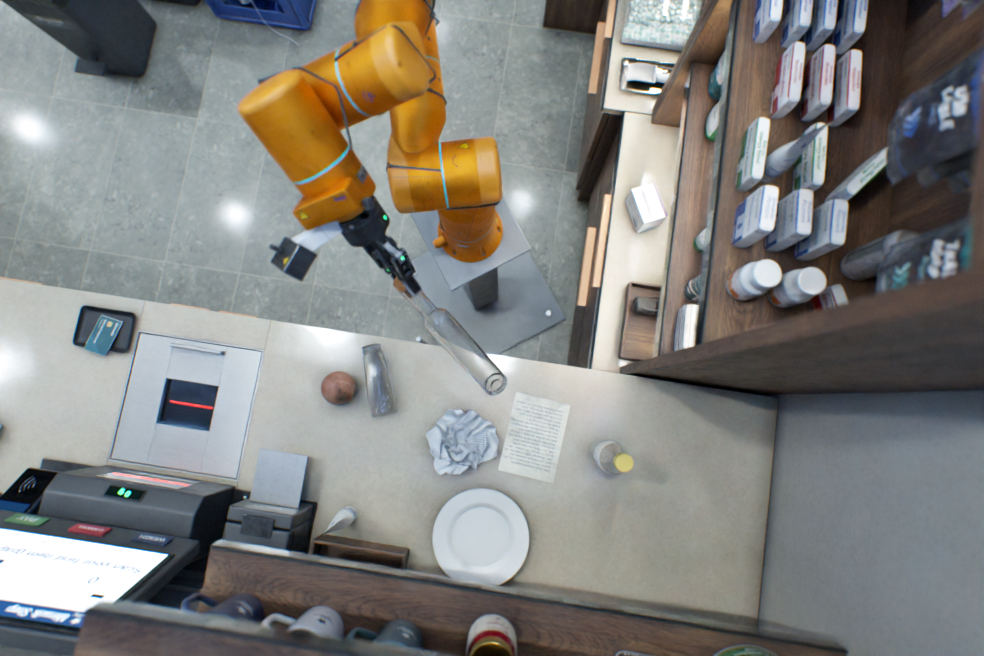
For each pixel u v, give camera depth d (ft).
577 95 7.846
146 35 7.840
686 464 4.271
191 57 7.965
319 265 7.579
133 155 7.793
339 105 2.688
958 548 2.524
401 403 4.346
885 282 2.185
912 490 2.840
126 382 4.383
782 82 3.189
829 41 3.350
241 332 4.425
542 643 2.948
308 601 2.984
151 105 7.882
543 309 7.438
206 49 7.979
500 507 4.179
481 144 3.396
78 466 4.289
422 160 3.363
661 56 5.312
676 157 5.188
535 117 7.811
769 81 3.322
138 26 7.659
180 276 7.577
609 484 4.258
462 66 7.914
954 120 2.018
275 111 2.445
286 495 4.038
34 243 7.650
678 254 4.070
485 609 2.971
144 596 3.049
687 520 4.220
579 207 7.647
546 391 4.348
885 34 3.352
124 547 3.355
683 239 4.083
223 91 7.899
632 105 5.254
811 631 3.488
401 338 7.448
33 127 7.855
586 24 7.785
